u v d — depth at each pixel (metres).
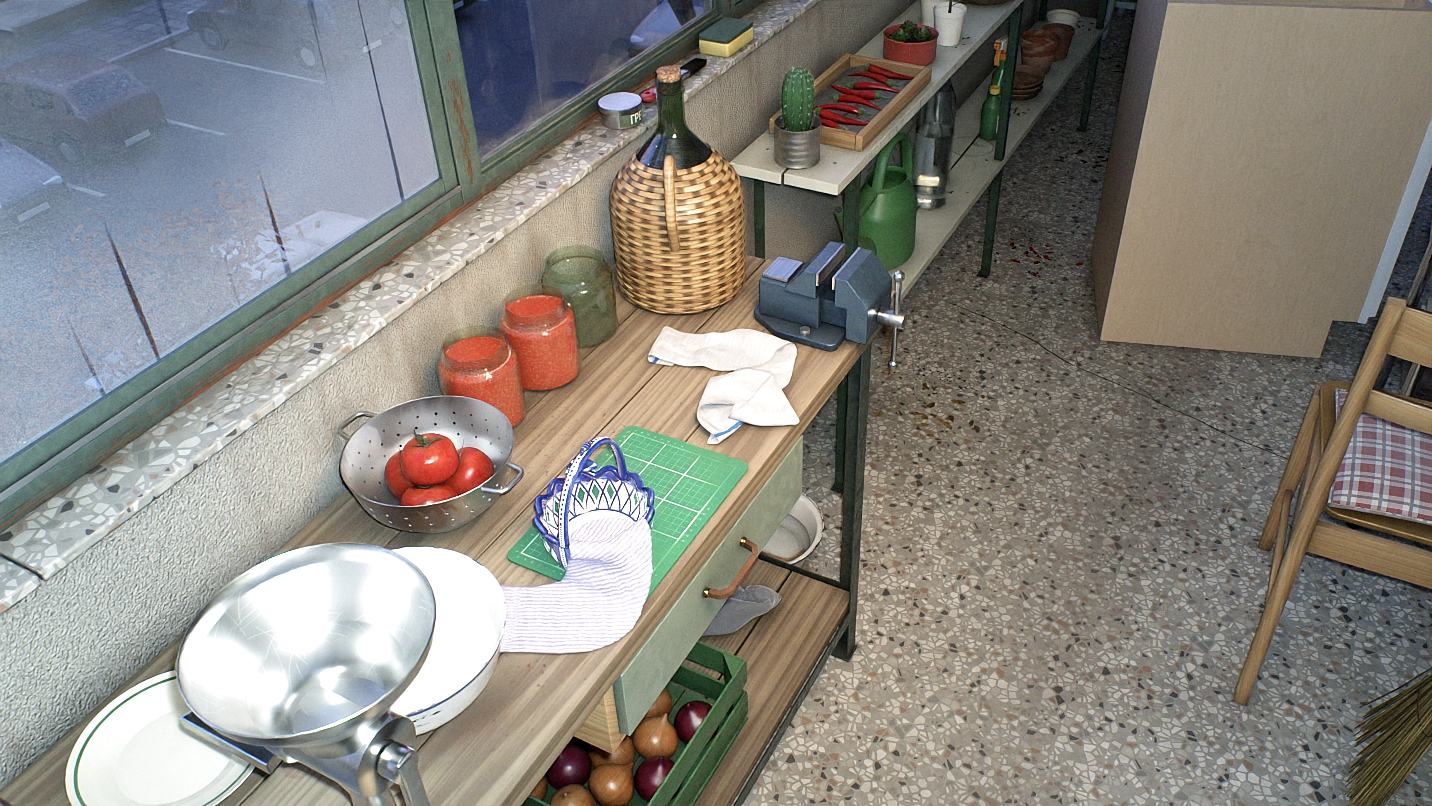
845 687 2.142
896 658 2.192
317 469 1.381
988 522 2.473
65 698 1.148
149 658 1.230
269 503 1.326
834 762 2.015
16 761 1.117
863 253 1.609
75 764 1.095
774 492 1.496
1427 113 2.484
